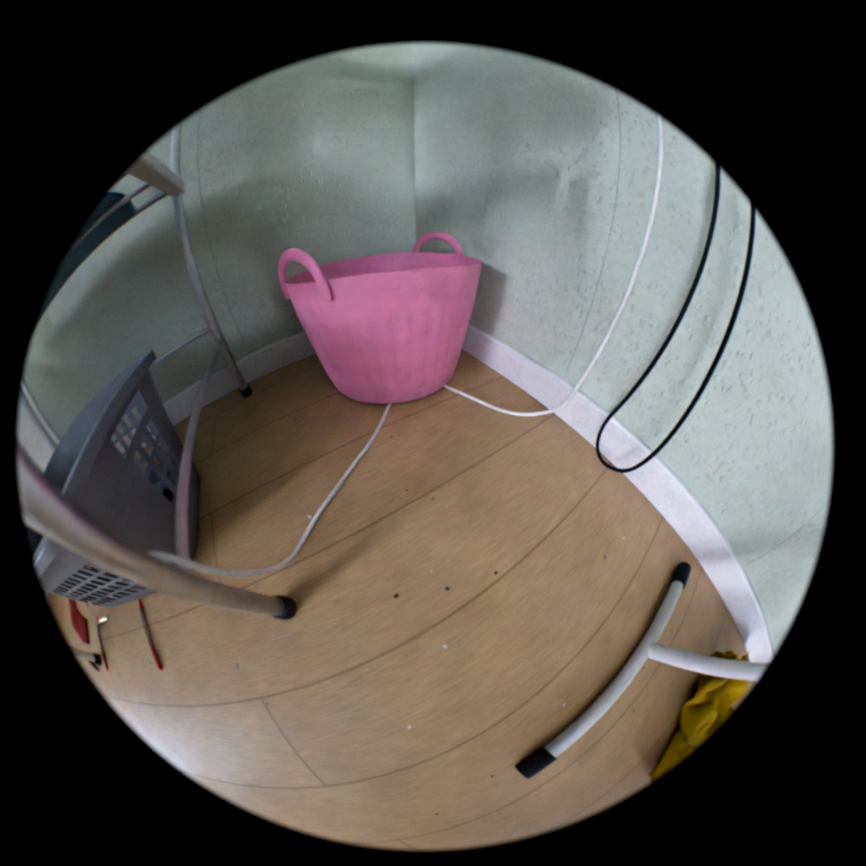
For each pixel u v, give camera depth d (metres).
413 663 0.186
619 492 0.313
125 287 0.143
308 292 0.255
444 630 0.211
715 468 0.174
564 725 0.109
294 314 0.498
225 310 0.377
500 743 0.109
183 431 0.414
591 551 0.257
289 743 0.091
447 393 0.467
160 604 0.165
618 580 0.224
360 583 0.245
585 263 0.239
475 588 0.241
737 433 0.130
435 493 0.325
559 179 0.166
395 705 0.151
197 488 0.302
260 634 0.187
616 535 0.267
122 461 0.121
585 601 0.215
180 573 0.087
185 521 0.123
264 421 0.424
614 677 0.136
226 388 0.490
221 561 0.240
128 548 0.052
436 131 0.207
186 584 0.087
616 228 0.162
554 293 0.316
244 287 0.371
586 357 0.328
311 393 0.476
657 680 0.104
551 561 0.255
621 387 0.294
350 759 0.091
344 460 0.361
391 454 0.369
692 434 0.204
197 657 0.135
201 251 0.241
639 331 0.226
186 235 0.163
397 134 0.230
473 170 0.252
